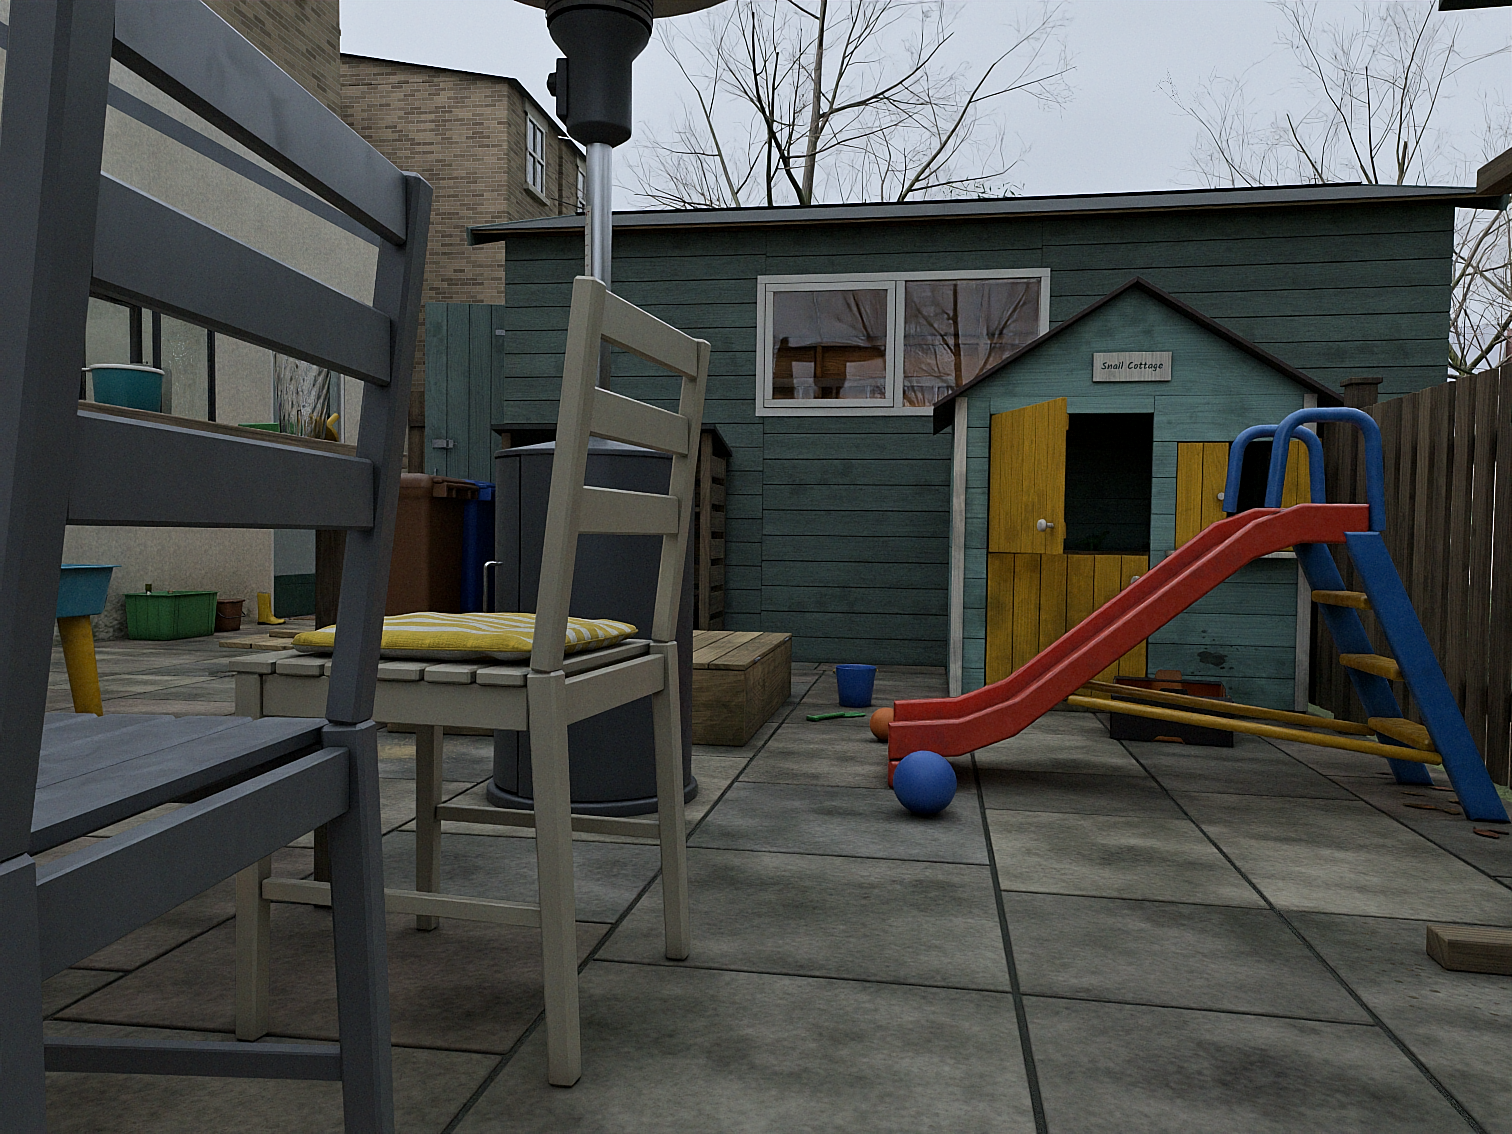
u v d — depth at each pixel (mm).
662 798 1615
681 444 1560
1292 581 3901
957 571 4074
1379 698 2908
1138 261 5208
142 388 1361
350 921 892
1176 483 3961
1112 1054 1352
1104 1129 1181
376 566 885
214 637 6392
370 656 896
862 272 5412
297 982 1531
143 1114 1190
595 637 1461
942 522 5386
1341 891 2003
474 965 1594
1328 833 2401
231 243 645
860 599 5458
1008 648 4059
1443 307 5012
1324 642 3866
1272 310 5123
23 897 523
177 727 872
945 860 2142
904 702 3104
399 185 855
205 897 1881
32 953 528
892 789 2750
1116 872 2084
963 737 2708
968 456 4064
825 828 2362
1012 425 3864
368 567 882
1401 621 2542
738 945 1684
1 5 5421
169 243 587
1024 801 2637
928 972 1591
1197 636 3956
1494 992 1569
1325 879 2072
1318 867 2148
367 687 898
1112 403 3979
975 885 1993
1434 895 1994
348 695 886
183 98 586
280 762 900
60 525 522
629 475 2428
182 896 664
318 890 1328
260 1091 1237
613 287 5613
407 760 3012
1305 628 3891
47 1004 1463
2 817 512
